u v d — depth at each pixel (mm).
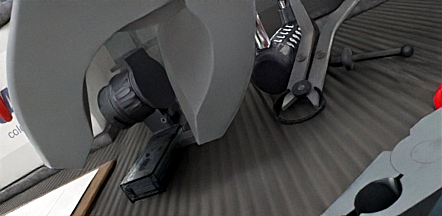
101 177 241
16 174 334
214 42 117
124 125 275
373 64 194
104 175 242
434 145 92
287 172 143
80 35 98
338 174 125
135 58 257
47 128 119
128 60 249
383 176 93
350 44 244
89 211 206
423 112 130
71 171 311
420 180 84
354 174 120
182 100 170
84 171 290
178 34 161
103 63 419
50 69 101
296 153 153
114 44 572
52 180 317
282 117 193
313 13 306
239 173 162
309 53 208
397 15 250
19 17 87
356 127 146
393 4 280
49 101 110
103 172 248
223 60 125
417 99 140
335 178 124
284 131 177
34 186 332
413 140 99
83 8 93
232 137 202
